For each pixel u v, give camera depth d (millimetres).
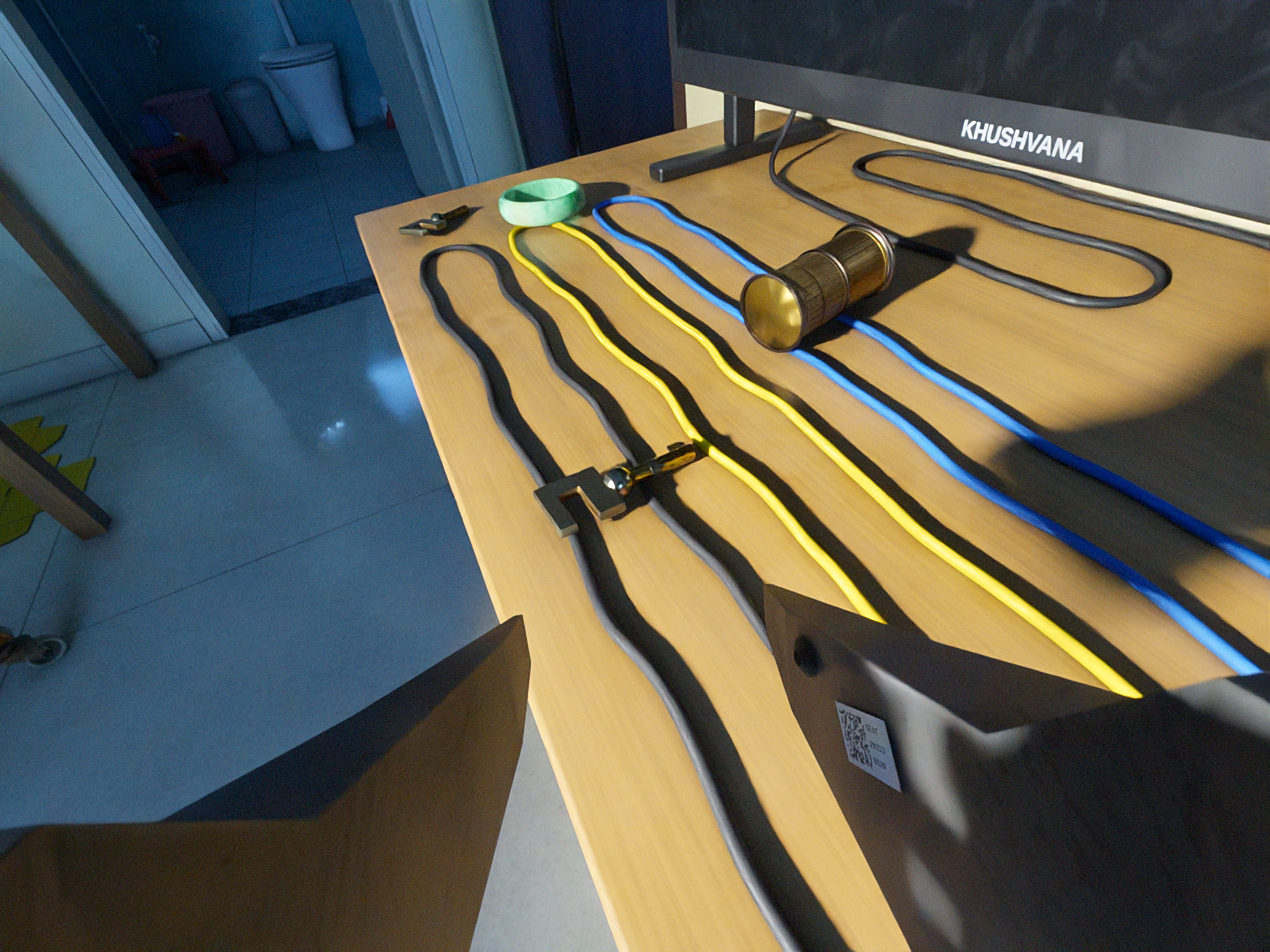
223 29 3064
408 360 319
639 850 138
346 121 3168
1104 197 358
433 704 67
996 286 305
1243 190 219
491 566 206
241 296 1829
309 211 2408
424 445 1162
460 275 395
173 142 2786
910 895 64
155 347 1553
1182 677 152
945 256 330
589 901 584
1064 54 253
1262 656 154
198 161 3099
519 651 97
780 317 267
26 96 1195
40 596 979
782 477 221
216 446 1242
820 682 79
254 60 3187
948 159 439
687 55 501
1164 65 225
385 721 64
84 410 1419
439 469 1102
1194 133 225
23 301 1383
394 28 1558
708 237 386
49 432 1357
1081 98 254
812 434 232
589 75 1502
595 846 139
